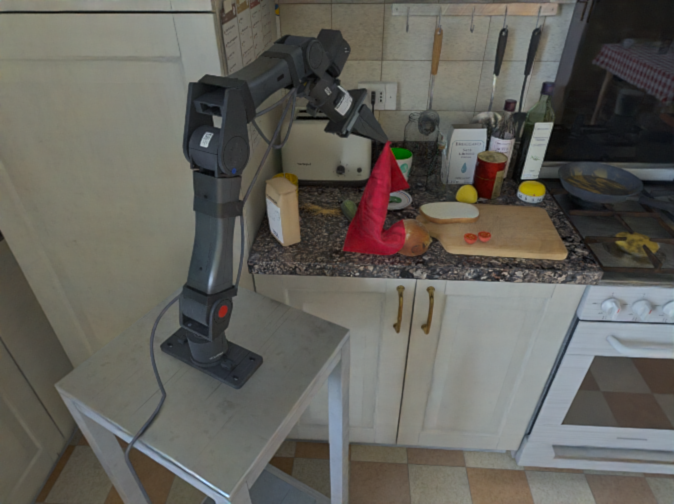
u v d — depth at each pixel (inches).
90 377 30.54
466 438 56.20
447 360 48.14
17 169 37.65
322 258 39.96
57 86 33.24
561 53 50.49
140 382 30.16
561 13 48.19
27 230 41.26
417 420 54.62
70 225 40.67
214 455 25.87
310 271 39.98
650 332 42.55
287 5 49.38
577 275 38.40
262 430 27.15
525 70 49.61
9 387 49.09
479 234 40.70
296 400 28.89
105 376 30.60
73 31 30.87
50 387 55.68
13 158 37.03
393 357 48.25
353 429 56.64
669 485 57.99
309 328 34.20
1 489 48.45
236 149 25.87
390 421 55.09
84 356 51.43
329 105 33.81
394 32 50.30
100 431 33.11
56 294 45.86
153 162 36.42
